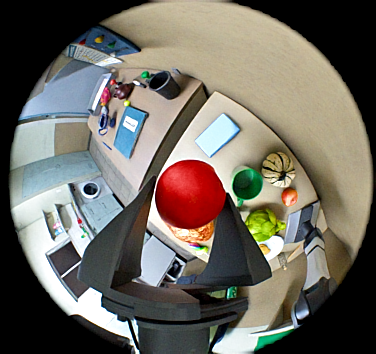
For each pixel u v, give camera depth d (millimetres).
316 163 145
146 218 75
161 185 71
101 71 299
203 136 284
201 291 56
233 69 126
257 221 243
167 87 228
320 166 132
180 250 1594
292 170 189
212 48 86
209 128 272
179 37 69
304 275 144
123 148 412
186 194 62
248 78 128
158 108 330
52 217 655
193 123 310
